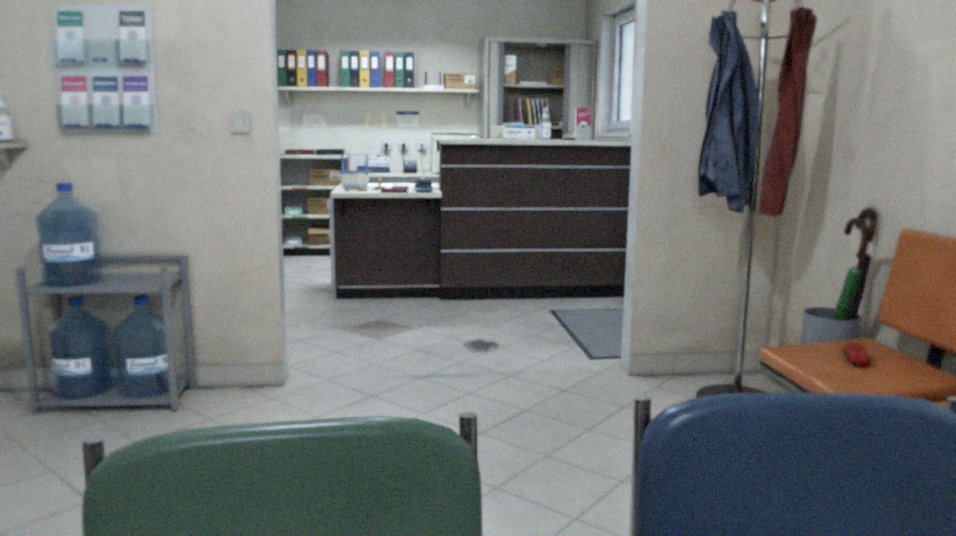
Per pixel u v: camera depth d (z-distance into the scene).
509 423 2.805
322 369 3.406
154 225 3.002
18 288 2.705
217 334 3.118
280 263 3.133
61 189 2.757
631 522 0.893
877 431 0.846
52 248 2.713
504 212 4.714
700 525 0.854
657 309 3.327
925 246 2.242
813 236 3.032
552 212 4.750
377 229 4.721
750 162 2.827
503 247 4.756
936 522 0.850
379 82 6.490
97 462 0.738
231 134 2.970
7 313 2.998
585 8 6.663
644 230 3.249
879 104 2.586
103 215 2.971
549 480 2.346
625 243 4.846
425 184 4.913
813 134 3.020
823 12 2.922
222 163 2.987
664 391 3.165
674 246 3.279
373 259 4.754
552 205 4.741
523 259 4.787
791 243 3.208
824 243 2.951
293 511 0.756
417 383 3.236
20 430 2.643
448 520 0.789
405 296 4.876
